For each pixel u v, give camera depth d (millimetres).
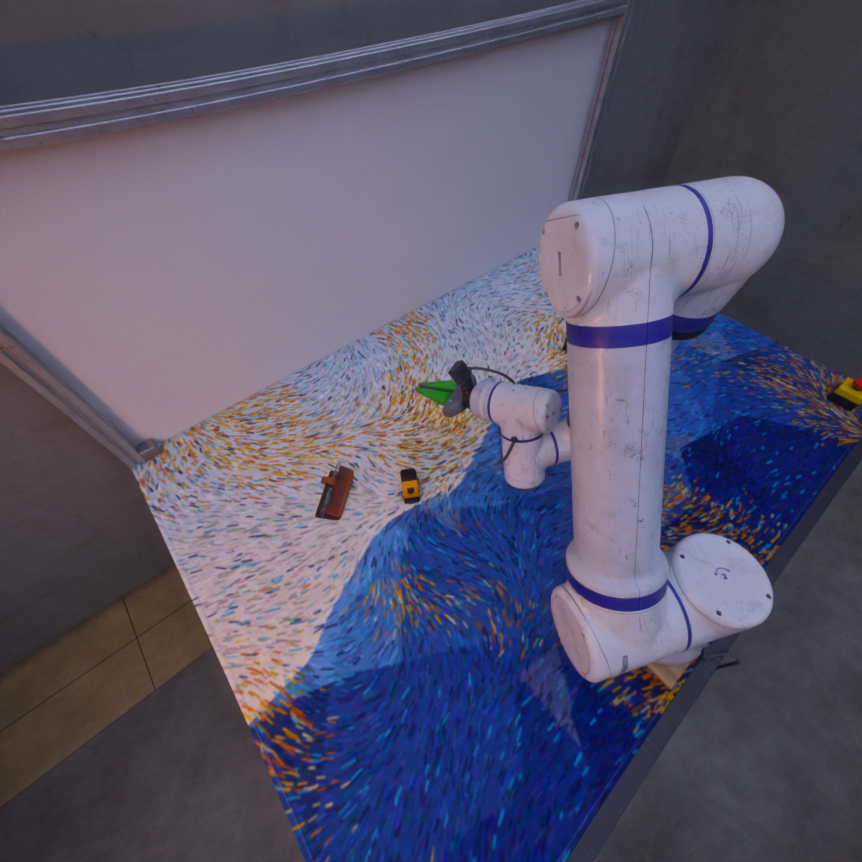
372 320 1466
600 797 762
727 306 2584
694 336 623
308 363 1394
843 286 2132
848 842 1299
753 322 2520
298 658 885
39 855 1263
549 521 1077
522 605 953
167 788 1339
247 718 824
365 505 1098
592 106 1520
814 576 1754
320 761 786
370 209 1189
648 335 496
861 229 1985
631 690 858
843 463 1196
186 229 920
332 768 780
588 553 651
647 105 1940
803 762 1401
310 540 1039
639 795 1339
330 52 1000
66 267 830
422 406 1300
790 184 2084
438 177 1274
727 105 2113
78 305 879
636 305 482
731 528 1071
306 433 1234
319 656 887
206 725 1430
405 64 972
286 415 1273
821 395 1344
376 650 895
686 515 1090
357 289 1337
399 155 1145
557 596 750
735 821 1314
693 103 2188
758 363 1428
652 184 2436
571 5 1201
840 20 1745
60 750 1396
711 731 1438
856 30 1728
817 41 1812
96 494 1314
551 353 1447
